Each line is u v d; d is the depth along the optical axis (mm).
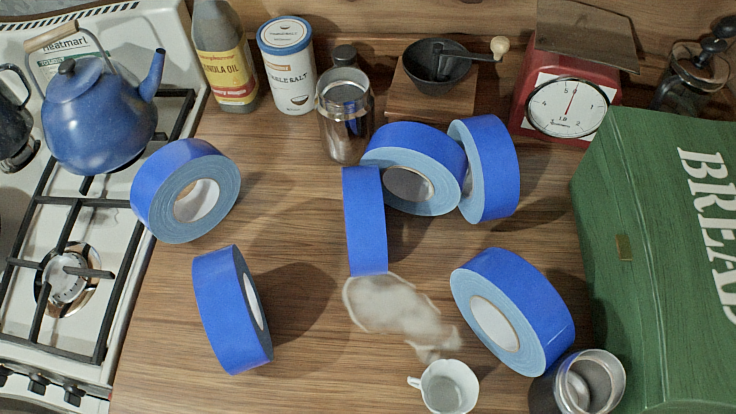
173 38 742
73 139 633
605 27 604
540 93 653
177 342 583
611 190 533
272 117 791
